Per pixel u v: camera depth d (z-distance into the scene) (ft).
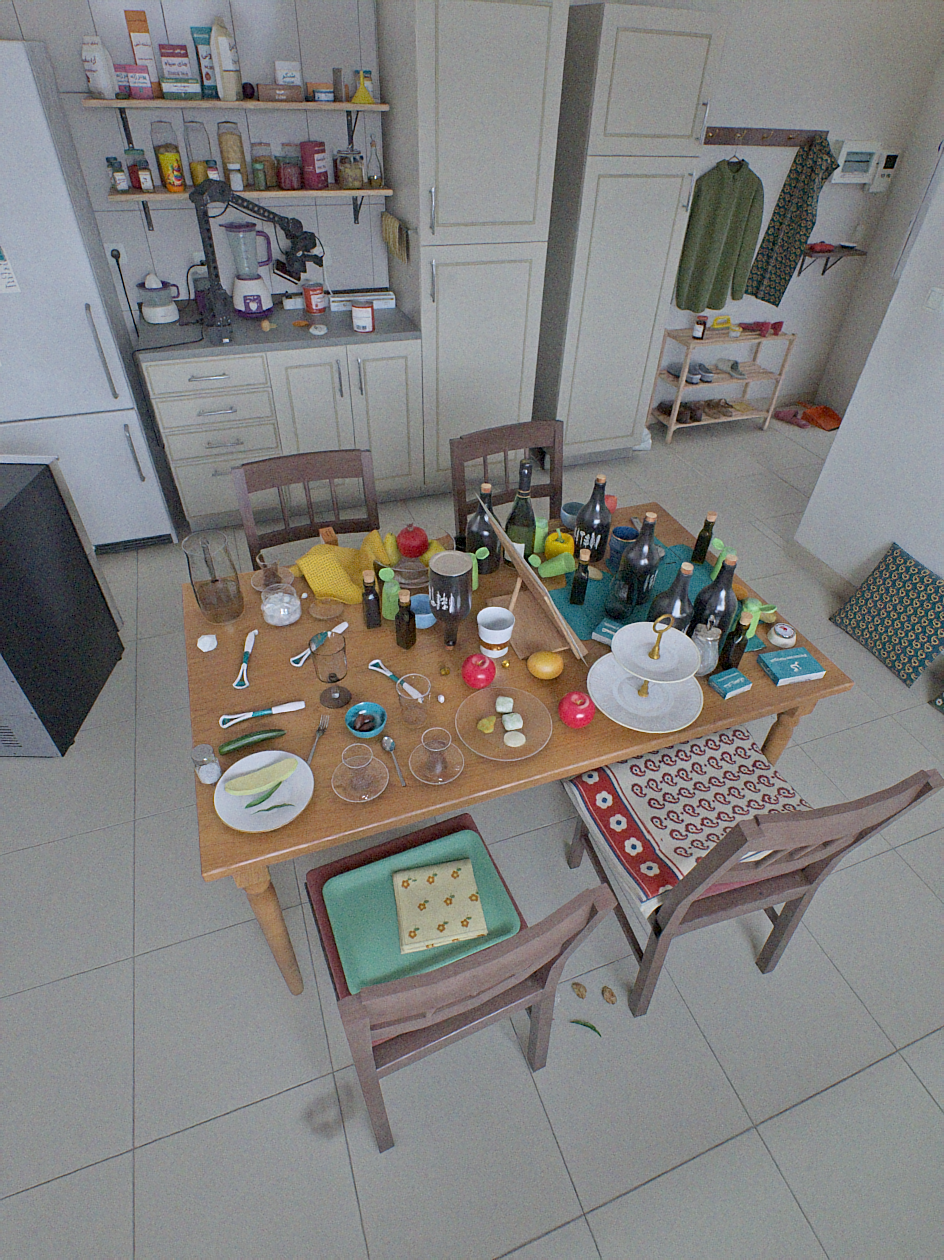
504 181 8.967
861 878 6.613
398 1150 4.825
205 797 4.186
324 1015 5.493
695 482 12.800
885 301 13.887
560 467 7.798
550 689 5.019
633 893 4.809
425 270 9.337
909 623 8.607
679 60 9.047
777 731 5.731
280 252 10.225
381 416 10.483
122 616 9.204
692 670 4.488
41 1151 4.724
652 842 5.071
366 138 9.686
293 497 10.827
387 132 9.419
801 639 5.571
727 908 4.873
